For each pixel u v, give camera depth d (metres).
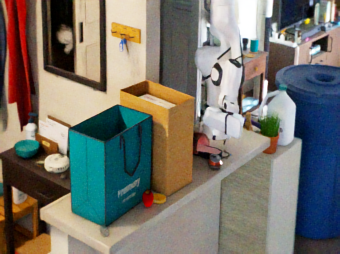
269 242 3.696
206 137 3.328
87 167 2.655
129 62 3.231
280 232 3.793
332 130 4.366
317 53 7.267
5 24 3.809
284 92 3.687
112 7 3.229
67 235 2.773
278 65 6.834
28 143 3.619
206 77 3.409
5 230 3.702
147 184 2.889
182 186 2.991
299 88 4.412
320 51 7.338
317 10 7.328
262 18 6.439
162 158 2.883
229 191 3.787
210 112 3.147
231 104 3.052
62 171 3.403
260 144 3.439
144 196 2.805
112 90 3.348
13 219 3.804
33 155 3.524
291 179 3.782
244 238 3.787
